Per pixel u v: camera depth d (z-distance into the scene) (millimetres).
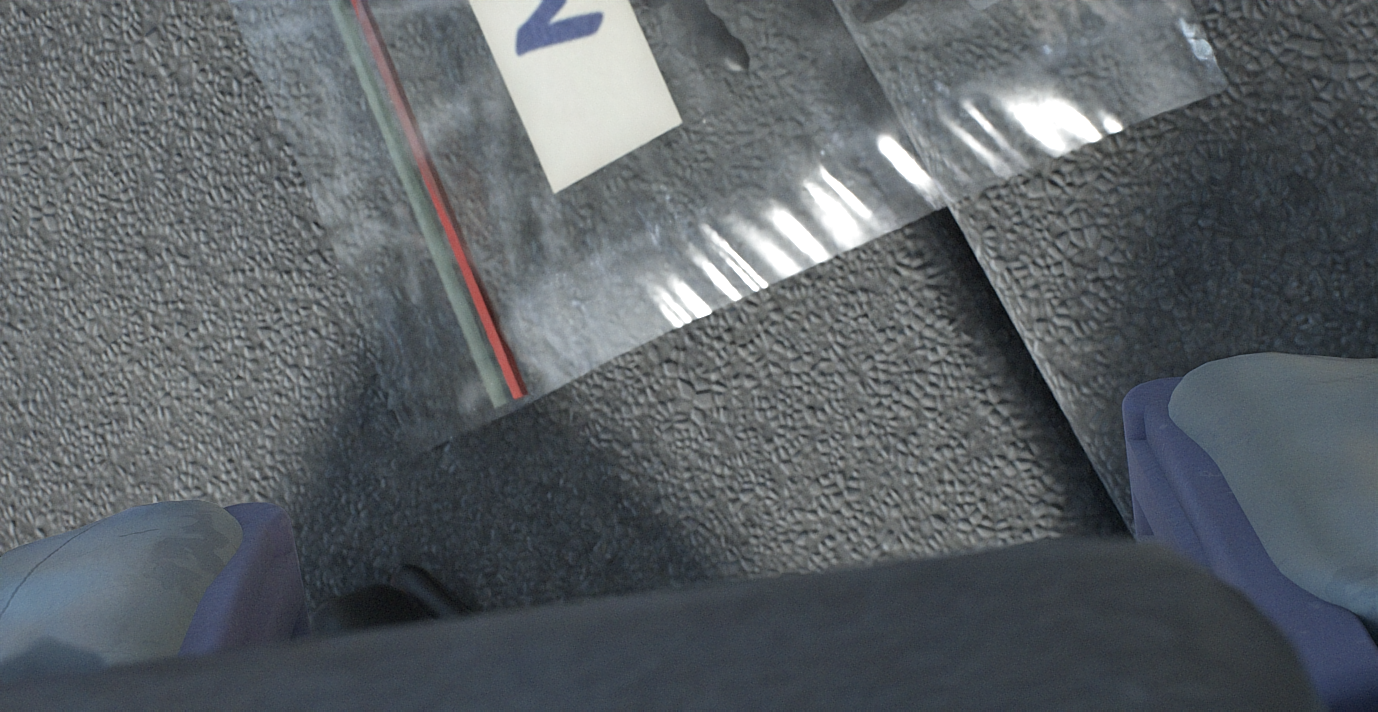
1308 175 312
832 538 351
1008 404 336
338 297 385
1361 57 306
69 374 413
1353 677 118
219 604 141
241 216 391
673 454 361
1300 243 314
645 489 364
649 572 366
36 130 408
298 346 390
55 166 407
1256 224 316
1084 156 325
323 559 394
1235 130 315
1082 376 330
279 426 394
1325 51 308
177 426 404
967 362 338
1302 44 309
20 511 423
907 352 341
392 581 381
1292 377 145
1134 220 323
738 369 354
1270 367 146
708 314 355
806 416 350
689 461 360
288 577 150
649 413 362
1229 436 141
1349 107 308
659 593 50
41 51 404
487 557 380
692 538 362
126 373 407
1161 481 144
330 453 390
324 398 389
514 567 378
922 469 343
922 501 344
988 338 337
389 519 387
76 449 415
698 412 358
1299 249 314
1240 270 318
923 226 339
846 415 347
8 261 415
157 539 146
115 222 403
